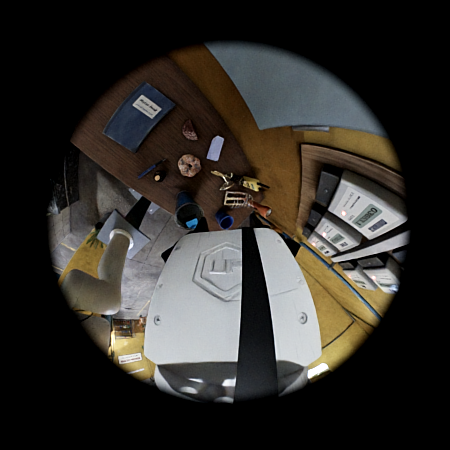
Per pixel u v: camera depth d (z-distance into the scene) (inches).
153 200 11.73
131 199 27.43
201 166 13.13
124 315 61.30
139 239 11.79
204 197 16.66
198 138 10.11
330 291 26.64
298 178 10.35
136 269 44.71
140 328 82.49
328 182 5.09
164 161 9.68
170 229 47.66
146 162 8.21
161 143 7.92
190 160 10.91
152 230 41.24
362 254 3.93
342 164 3.36
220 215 18.71
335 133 2.29
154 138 6.93
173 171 11.27
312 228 13.70
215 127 10.01
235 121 8.82
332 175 4.27
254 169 17.83
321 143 4.02
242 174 17.94
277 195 19.23
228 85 3.47
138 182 8.92
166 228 45.87
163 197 12.51
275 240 2.66
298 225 19.64
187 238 3.07
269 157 11.60
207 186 15.75
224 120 9.62
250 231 3.01
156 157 8.69
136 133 4.80
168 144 8.54
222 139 10.47
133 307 64.09
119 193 22.36
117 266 5.71
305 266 44.20
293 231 26.44
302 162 7.29
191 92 4.62
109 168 4.95
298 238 26.62
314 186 8.27
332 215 7.50
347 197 3.72
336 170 4.02
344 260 7.87
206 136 10.44
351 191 3.10
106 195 18.11
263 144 10.05
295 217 19.43
